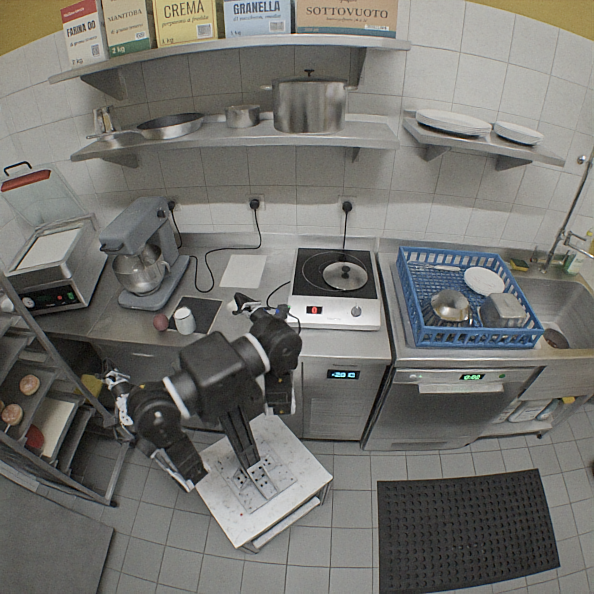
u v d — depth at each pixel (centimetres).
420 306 120.5
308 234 148.0
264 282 135.7
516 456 153.8
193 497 145.3
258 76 103.4
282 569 119.9
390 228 143.9
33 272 105.5
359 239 147.4
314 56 97.3
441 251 137.8
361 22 70.5
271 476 112.6
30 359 100.6
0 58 88.8
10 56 89.2
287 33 77.6
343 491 148.8
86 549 97.6
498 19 77.9
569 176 113.3
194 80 104.6
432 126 91.3
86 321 118.9
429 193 130.3
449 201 131.4
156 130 94.1
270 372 75.0
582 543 107.7
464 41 86.3
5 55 88.4
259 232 147.5
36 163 127.4
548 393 119.3
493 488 141.6
